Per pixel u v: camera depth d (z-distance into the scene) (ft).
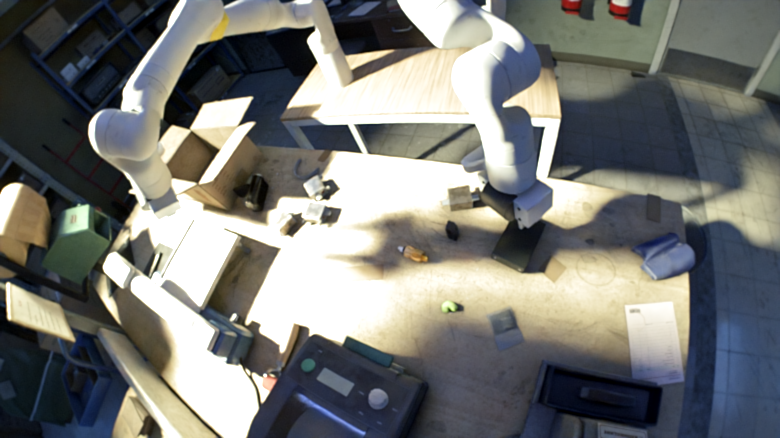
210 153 3.507
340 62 3.052
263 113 9.403
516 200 1.345
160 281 2.375
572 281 1.619
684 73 5.146
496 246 1.799
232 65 11.651
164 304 1.813
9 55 4.562
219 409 1.792
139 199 1.590
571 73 6.414
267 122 8.989
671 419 1.019
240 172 2.909
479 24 0.955
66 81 5.996
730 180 3.813
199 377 1.972
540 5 5.729
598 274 1.583
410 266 2.000
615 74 6.004
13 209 1.800
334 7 6.601
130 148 1.080
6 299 1.347
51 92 6.154
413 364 1.658
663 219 1.585
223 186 2.744
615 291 1.496
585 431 0.879
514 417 1.340
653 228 1.585
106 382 2.410
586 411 1.117
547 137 2.464
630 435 0.791
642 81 5.652
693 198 3.983
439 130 6.577
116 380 5.521
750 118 4.154
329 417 1.352
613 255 1.604
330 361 1.405
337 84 3.252
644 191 4.405
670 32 4.605
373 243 2.176
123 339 2.289
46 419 4.429
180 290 2.195
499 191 1.414
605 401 1.028
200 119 3.163
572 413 1.205
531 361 1.469
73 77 5.889
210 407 1.815
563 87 6.238
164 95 1.270
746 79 4.171
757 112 4.135
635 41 5.273
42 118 6.085
